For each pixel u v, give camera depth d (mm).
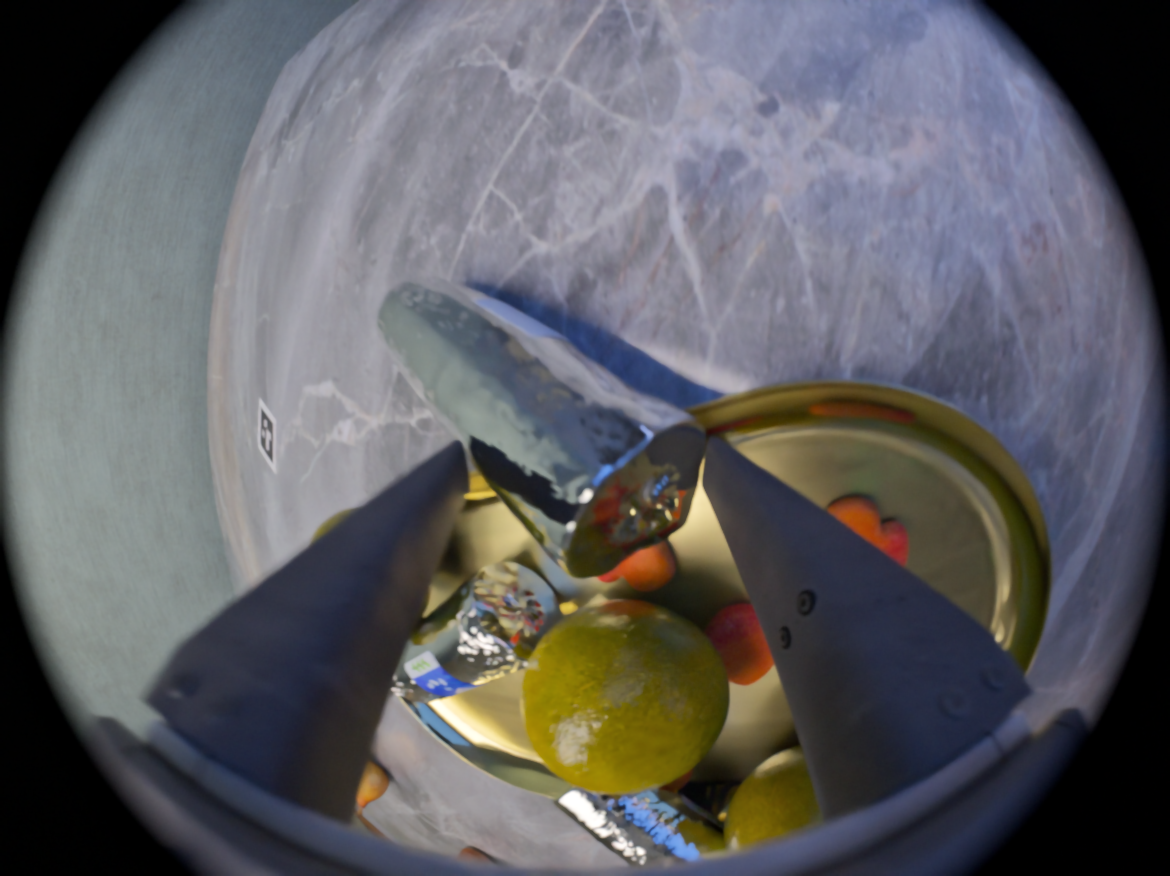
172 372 514
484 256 174
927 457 100
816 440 120
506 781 204
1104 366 51
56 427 250
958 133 69
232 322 398
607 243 147
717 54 108
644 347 147
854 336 111
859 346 110
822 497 121
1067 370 64
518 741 216
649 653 101
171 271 433
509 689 208
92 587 338
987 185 70
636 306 145
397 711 303
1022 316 74
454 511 92
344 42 237
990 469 82
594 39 130
